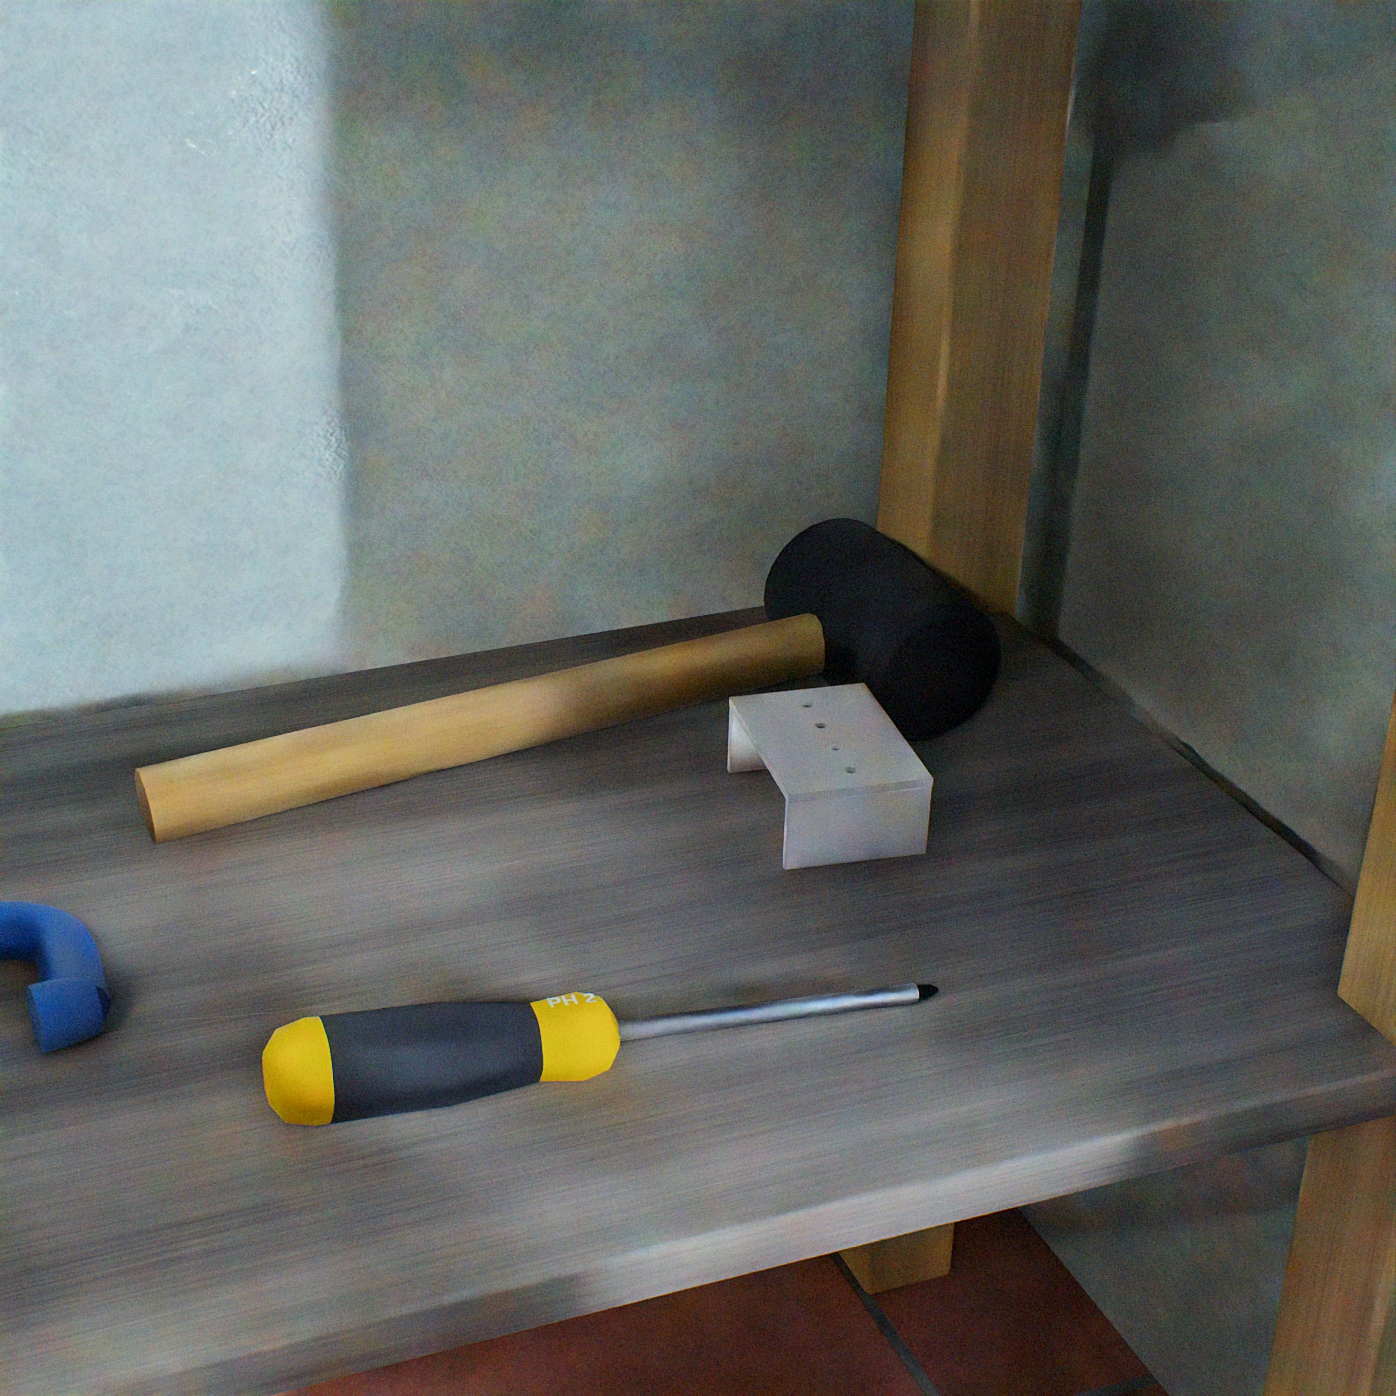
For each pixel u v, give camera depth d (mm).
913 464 930
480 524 938
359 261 870
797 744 799
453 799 826
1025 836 804
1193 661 946
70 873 784
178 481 886
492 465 928
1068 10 843
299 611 928
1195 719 952
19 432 856
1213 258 889
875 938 749
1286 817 904
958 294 882
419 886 777
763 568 994
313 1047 652
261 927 755
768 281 932
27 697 906
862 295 949
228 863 790
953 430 909
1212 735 942
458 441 918
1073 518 1015
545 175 879
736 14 876
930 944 746
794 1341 1095
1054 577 1039
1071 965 736
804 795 771
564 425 930
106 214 831
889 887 775
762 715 818
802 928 754
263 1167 650
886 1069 689
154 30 807
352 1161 653
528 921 758
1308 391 848
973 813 817
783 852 783
